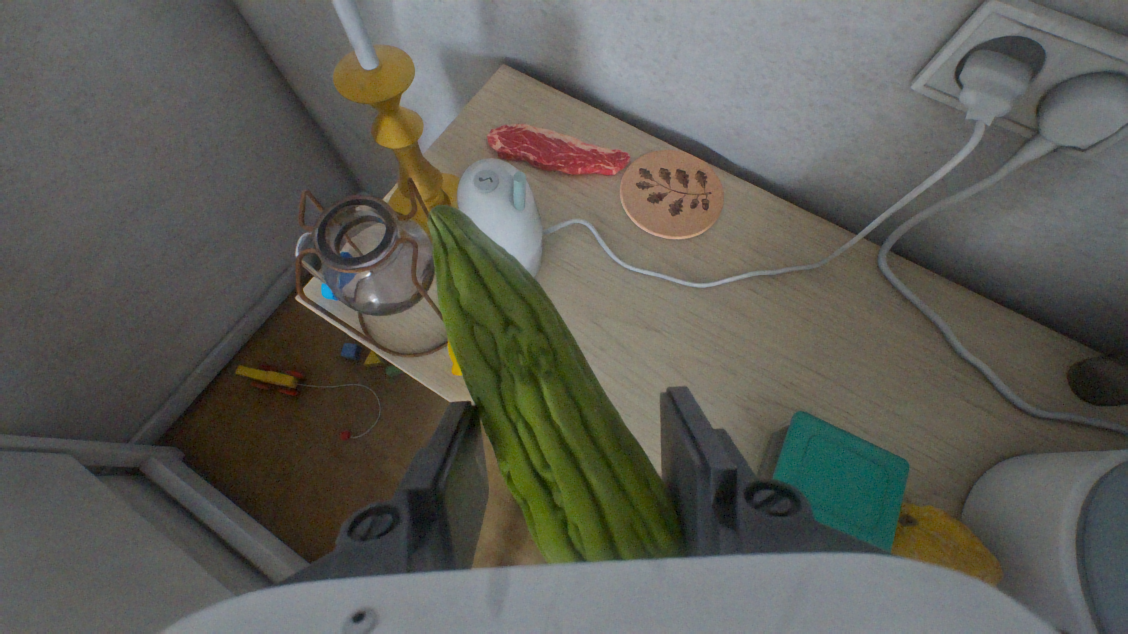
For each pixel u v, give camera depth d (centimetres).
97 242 77.5
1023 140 30.6
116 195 76.4
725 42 36.3
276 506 103.8
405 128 31.8
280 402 112.0
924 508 31.0
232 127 87.5
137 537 72.7
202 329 105.1
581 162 44.1
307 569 8.1
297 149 102.6
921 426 36.6
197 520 95.7
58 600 54.3
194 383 109.3
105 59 66.4
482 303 12.1
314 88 87.7
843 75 33.5
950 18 27.5
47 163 66.7
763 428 36.5
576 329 39.3
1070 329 40.5
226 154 89.1
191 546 86.6
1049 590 26.6
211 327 107.0
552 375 11.7
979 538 31.4
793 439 30.2
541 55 48.3
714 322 39.6
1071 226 33.4
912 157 35.6
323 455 107.7
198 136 83.0
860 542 7.7
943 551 27.9
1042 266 37.1
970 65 27.0
